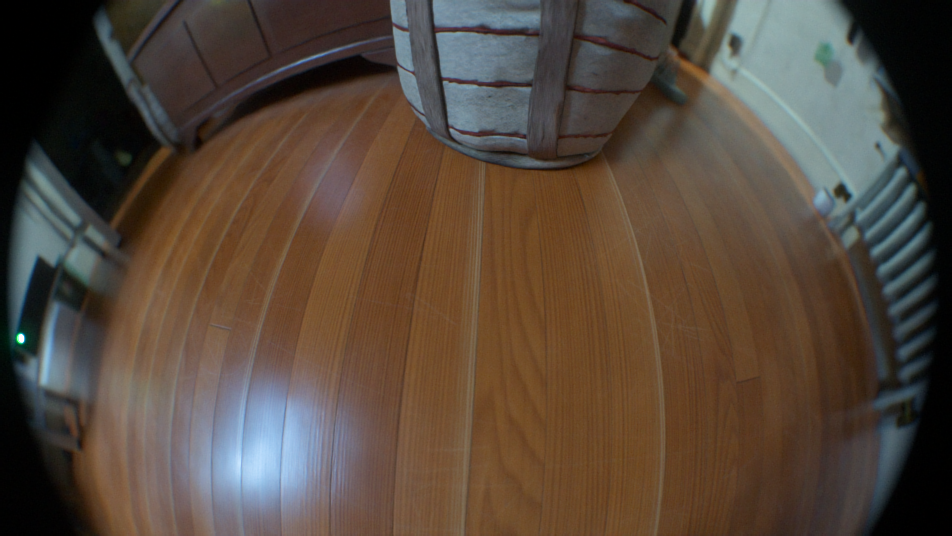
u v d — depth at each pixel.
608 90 0.185
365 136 0.346
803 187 0.370
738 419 0.157
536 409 0.185
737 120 0.494
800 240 0.259
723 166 0.332
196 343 0.206
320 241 0.259
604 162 0.306
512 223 0.259
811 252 0.247
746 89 0.604
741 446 0.143
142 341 0.202
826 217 0.318
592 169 0.298
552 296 0.224
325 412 0.184
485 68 0.173
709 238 0.252
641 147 0.329
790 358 0.171
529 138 0.234
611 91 0.187
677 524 0.124
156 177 0.510
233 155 0.394
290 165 0.333
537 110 0.204
